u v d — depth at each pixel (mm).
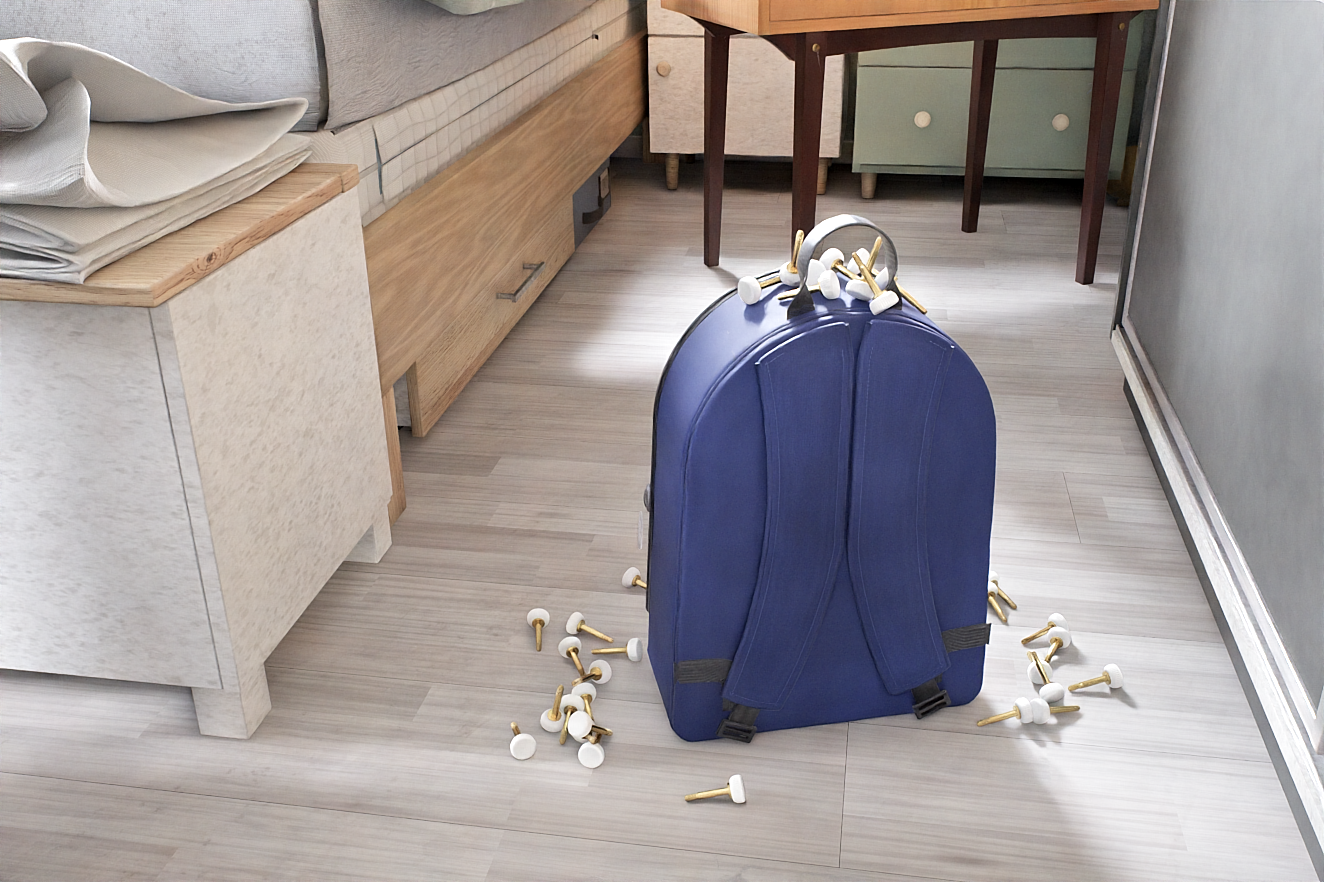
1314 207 1080
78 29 1360
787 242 2671
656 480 1177
